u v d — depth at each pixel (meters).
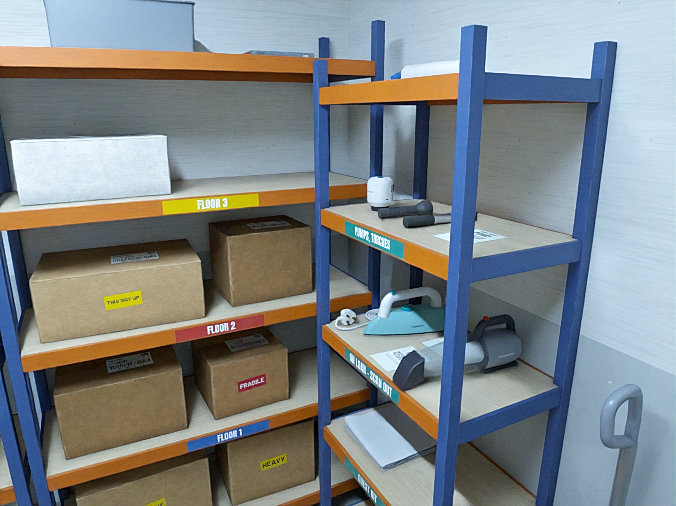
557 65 1.207
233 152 1.983
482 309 1.563
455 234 0.996
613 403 0.991
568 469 1.328
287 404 1.900
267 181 1.835
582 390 1.260
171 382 1.678
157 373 1.654
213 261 1.897
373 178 1.503
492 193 1.463
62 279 1.445
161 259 1.627
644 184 1.052
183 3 1.429
